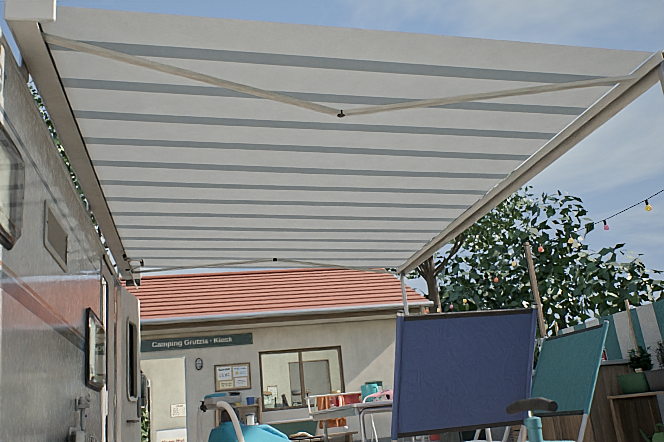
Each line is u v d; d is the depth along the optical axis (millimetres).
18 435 2338
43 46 2456
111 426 5045
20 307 2422
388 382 12766
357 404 2901
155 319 11637
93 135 3401
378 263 6322
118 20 2483
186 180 4045
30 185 2639
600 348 3229
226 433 3247
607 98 3211
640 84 3063
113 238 4816
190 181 4064
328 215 4842
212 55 2738
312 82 2978
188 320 11743
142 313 12116
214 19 2506
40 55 2510
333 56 2789
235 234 5170
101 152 3606
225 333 12436
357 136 3561
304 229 5127
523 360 2520
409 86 3052
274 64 2824
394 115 3340
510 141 3720
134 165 3795
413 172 4092
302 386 12487
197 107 3158
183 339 12229
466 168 4077
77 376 3576
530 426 1791
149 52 2696
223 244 5451
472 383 2477
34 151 2728
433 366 2420
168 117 3243
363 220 4993
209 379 12123
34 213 2692
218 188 4203
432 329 2392
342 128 3455
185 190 4212
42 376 2742
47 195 2955
